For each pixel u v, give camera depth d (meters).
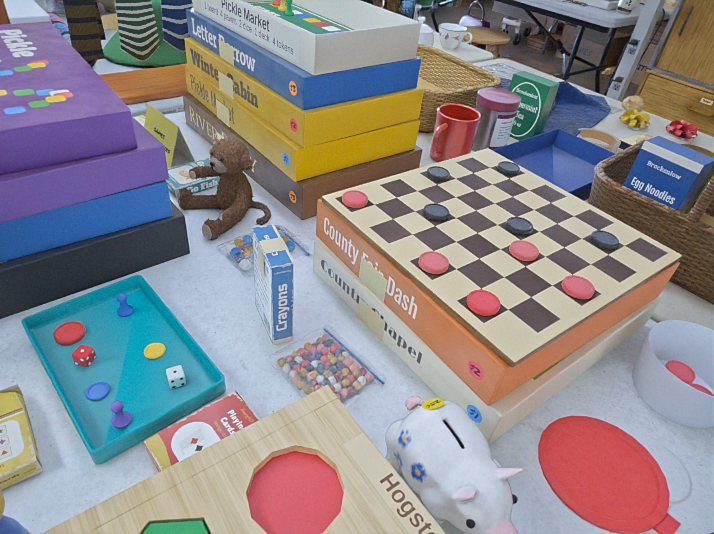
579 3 2.329
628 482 0.463
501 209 0.611
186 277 0.632
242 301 0.608
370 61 0.699
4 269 0.525
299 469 0.347
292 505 0.328
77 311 0.565
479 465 0.380
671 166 0.701
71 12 0.927
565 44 4.296
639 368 0.547
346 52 0.665
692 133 1.147
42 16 1.045
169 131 0.813
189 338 0.529
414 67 0.756
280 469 0.346
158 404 0.482
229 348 0.549
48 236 0.547
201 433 0.445
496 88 0.981
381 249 0.529
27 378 0.496
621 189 0.704
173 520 0.308
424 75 1.246
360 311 0.595
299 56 0.662
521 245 0.544
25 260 0.539
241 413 0.465
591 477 0.464
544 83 0.978
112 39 1.226
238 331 0.570
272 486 0.336
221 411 0.465
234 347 0.551
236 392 0.489
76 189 0.534
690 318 0.659
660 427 0.519
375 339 0.579
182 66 1.177
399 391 0.525
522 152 0.988
